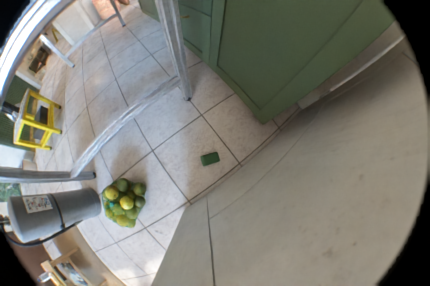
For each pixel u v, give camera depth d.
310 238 0.076
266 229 0.143
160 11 0.191
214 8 0.277
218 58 0.510
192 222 0.352
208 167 0.628
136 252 0.508
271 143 0.602
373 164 0.059
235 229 0.193
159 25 0.847
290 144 0.380
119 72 0.731
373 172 0.054
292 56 0.230
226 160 0.636
